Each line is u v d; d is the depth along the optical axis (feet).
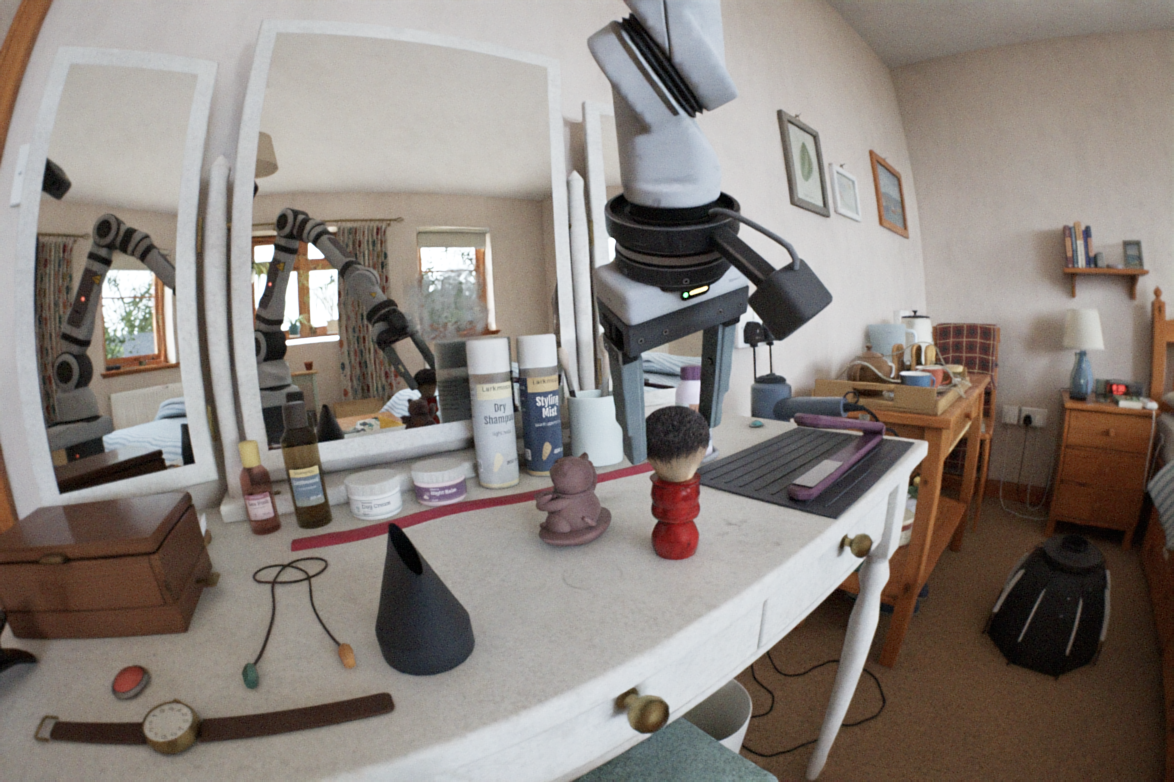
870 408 3.144
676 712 1.005
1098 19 2.252
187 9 1.069
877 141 5.201
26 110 0.676
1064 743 1.327
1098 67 2.802
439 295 1.788
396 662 0.676
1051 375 4.788
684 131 0.586
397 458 1.944
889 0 4.102
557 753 0.777
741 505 1.392
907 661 2.981
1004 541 4.350
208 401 1.445
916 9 4.101
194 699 0.482
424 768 0.494
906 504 4.169
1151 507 3.141
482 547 1.215
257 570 0.979
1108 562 2.933
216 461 1.469
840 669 1.978
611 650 0.760
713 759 1.291
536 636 0.812
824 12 4.436
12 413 0.849
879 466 1.542
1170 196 2.460
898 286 5.553
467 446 2.140
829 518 1.207
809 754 2.319
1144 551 2.485
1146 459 2.788
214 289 1.260
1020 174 4.658
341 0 1.510
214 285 1.259
